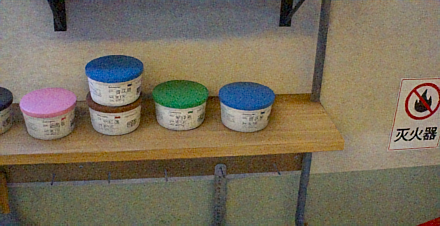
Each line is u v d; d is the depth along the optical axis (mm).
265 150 1032
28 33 1070
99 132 1040
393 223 1444
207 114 1117
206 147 1011
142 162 1217
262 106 1034
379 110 1272
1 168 1173
